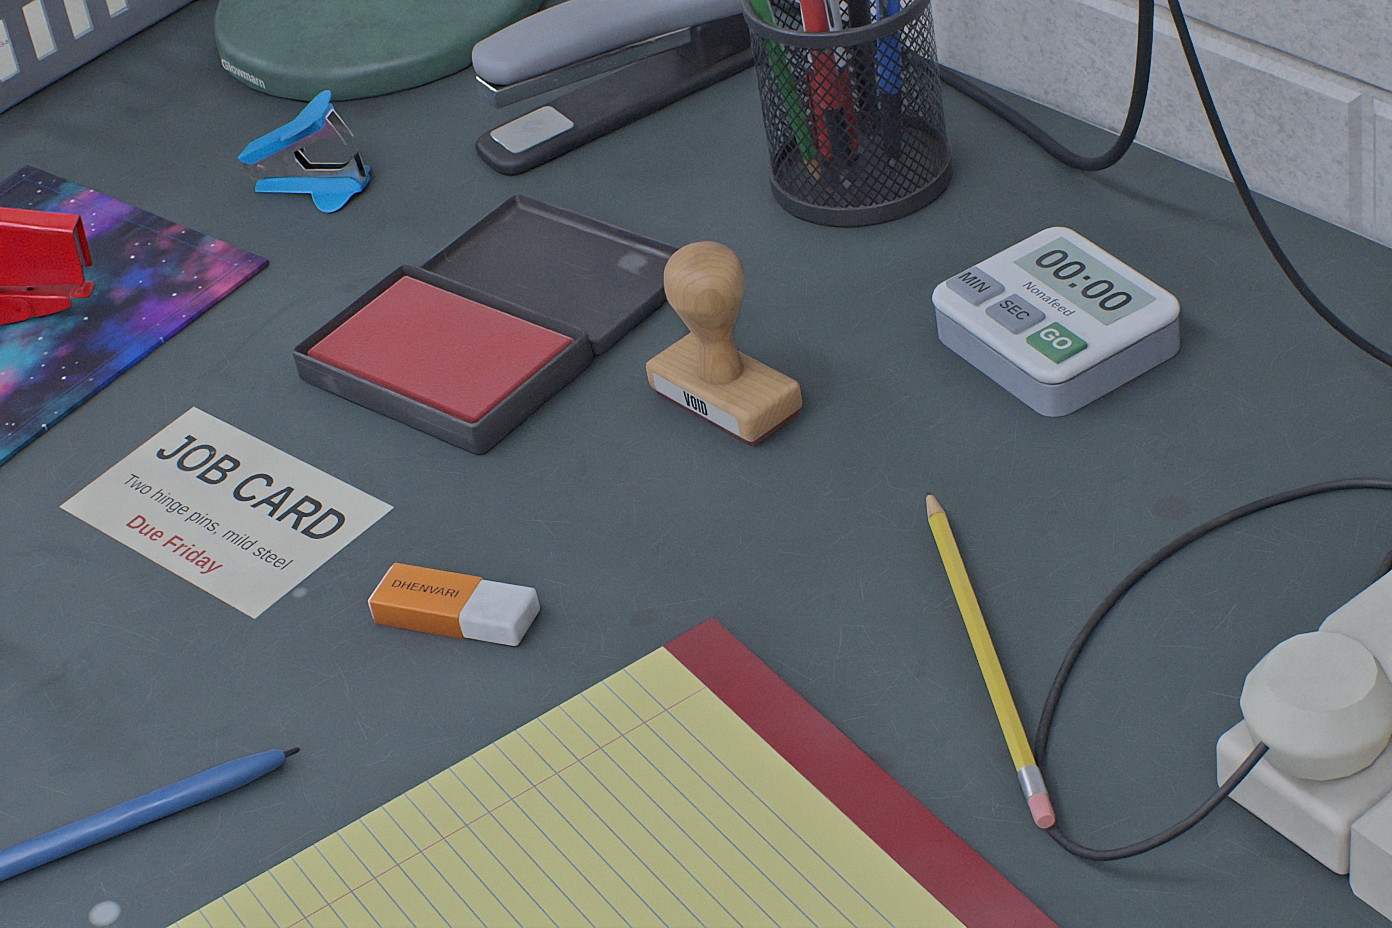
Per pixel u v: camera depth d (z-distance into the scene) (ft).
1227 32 3.649
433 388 3.563
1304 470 3.243
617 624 3.217
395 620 3.263
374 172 4.099
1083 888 2.787
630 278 3.755
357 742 3.125
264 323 3.827
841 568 3.234
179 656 3.291
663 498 3.387
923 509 3.295
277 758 3.091
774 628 3.170
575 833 2.925
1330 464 3.244
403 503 3.458
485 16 4.301
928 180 3.834
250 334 3.811
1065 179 3.803
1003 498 3.288
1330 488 3.201
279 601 3.344
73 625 3.368
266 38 4.345
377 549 3.394
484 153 4.050
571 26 3.971
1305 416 3.321
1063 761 2.933
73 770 3.159
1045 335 3.392
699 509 3.360
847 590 3.202
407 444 3.554
